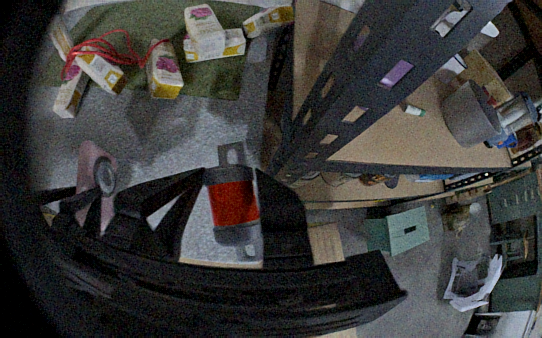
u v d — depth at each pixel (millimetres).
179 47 275
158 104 226
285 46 514
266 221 69
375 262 59
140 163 185
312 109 135
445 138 305
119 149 178
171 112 229
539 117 624
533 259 923
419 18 52
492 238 1561
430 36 59
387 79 200
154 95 199
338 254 386
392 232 890
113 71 171
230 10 365
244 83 292
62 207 53
